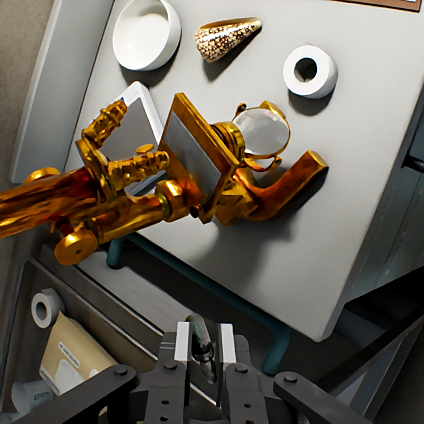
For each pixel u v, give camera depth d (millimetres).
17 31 624
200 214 446
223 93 594
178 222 635
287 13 544
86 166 384
